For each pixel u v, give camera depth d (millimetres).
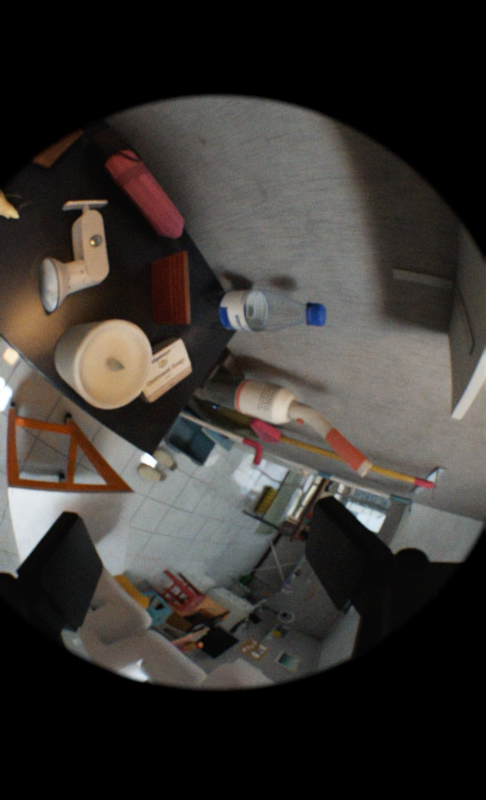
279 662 1419
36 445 932
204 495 2042
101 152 154
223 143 171
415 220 136
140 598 1136
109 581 352
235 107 110
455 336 175
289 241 290
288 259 322
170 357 351
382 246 201
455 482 451
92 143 137
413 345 290
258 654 1586
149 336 354
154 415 393
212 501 2156
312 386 595
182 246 349
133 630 248
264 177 205
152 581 1770
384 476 784
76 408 1091
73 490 464
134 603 311
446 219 103
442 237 124
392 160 92
